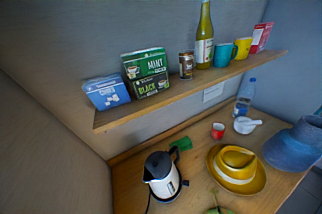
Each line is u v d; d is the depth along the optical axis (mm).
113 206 492
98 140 534
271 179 485
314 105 597
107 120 289
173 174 415
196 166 579
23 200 212
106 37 349
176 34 452
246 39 489
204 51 449
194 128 801
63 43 311
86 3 293
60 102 379
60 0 271
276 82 704
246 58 553
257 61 491
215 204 446
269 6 599
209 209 430
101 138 536
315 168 1153
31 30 273
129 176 589
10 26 256
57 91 360
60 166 324
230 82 841
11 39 266
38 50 295
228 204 440
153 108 323
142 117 594
